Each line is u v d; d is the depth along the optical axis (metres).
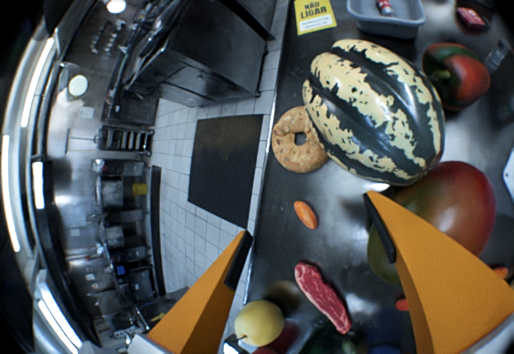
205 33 0.749
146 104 2.405
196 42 0.730
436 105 0.067
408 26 0.101
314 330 0.217
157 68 0.823
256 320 0.206
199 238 1.859
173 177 2.177
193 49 0.734
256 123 1.376
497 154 0.072
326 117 0.116
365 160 0.103
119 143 2.477
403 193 0.112
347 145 0.109
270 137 0.261
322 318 0.211
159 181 2.498
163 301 1.696
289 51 0.236
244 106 1.451
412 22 0.088
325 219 0.216
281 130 0.218
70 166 1.824
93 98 1.912
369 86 0.079
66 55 1.010
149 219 2.834
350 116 0.097
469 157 0.104
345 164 0.128
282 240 0.252
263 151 1.346
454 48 0.060
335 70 0.094
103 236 1.995
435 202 0.082
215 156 1.660
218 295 0.055
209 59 0.841
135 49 0.956
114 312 2.040
